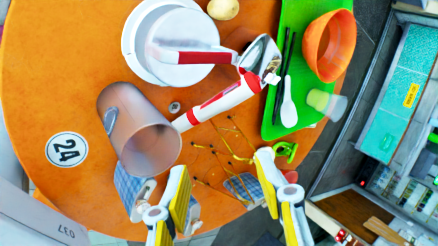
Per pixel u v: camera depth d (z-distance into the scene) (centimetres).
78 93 34.4
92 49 33.5
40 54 29.6
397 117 265.6
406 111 258.5
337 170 333.2
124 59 36.7
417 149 239.0
